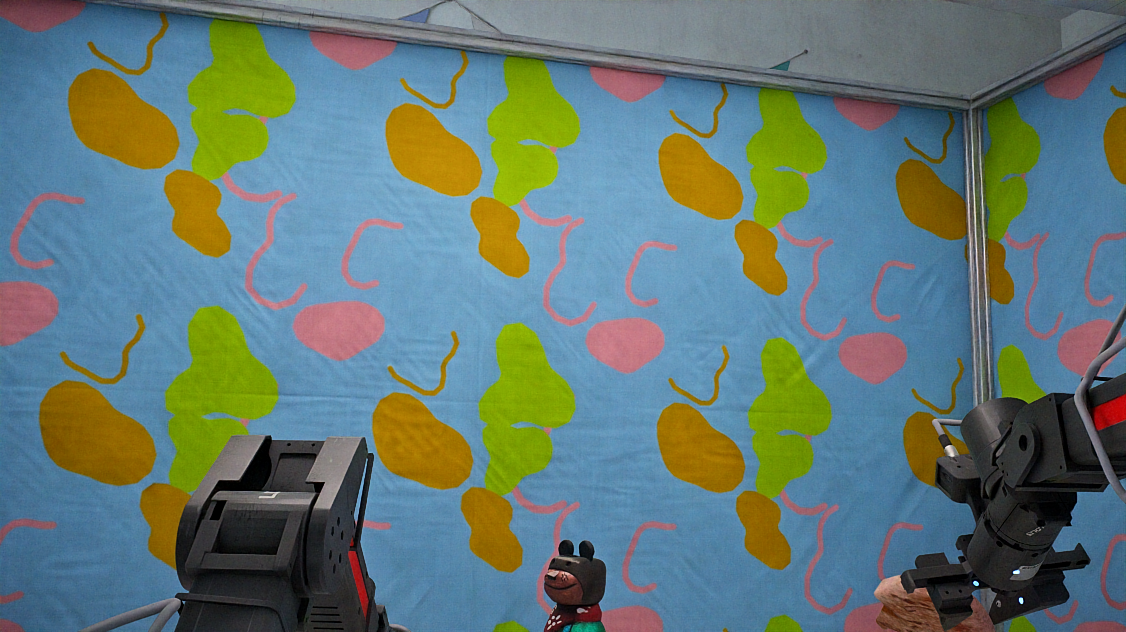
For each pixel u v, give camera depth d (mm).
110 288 1141
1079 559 937
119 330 1137
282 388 1176
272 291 1187
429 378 1223
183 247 1167
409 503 1197
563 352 1272
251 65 1215
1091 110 1273
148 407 1135
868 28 2421
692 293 1330
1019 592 956
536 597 1223
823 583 1325
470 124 1279
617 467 1271
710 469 1304
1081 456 764
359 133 1239
